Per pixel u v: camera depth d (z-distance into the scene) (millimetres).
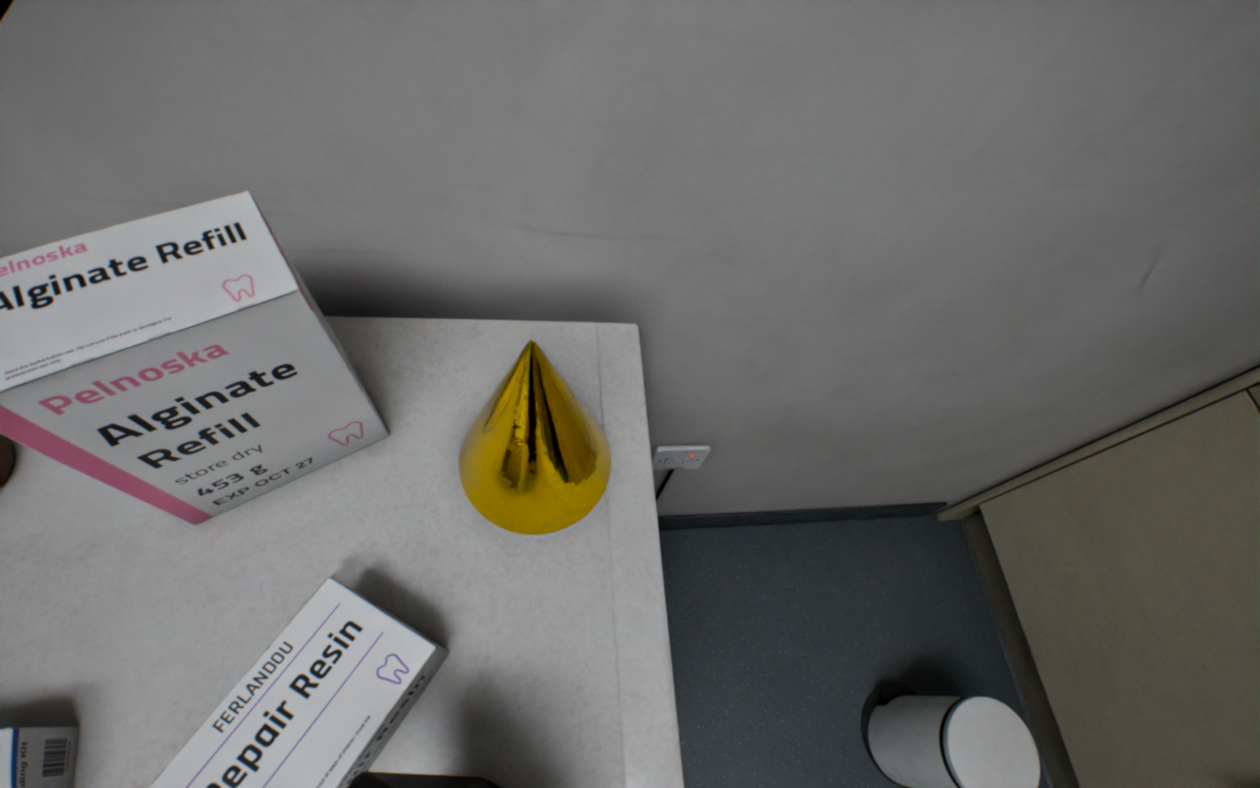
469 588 371
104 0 263
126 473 288
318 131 334
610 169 380
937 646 1279
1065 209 458
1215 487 833
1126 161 417
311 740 280
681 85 330
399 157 355
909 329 605
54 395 230
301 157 349
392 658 302
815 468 1008
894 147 385
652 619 383
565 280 479
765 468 980
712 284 503
